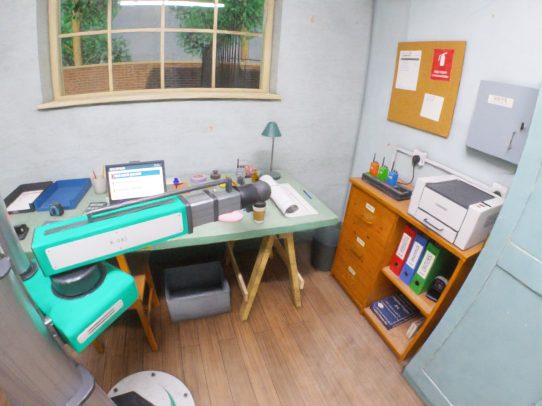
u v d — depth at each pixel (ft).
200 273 5.661
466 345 2.616
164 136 5.247
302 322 5.040
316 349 4.421
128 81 20.340
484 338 2.377
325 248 6.212
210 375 3.787
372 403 3.343
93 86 19.319
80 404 1.331
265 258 4.449
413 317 4.816
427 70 4.395
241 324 4.908
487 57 3.189
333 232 6.919
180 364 3.903
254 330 4.792
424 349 3.295
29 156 4.264
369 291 4.935
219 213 2.463
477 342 2.464
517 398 1.780
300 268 6.690
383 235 4.511
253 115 5.741
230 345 4.414
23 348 1.024
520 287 2.021
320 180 7.153
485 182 3.595
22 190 4.210
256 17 25.903
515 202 2.105
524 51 2.573
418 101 4.761
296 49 5.392
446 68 3.967
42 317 1.318
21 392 0.974
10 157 4.084
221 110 5.447
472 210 2.773
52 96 4.377
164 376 3.513
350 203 5.459
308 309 5.383
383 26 5.335
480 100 3.275
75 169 4.787
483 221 2.828
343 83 6.138
